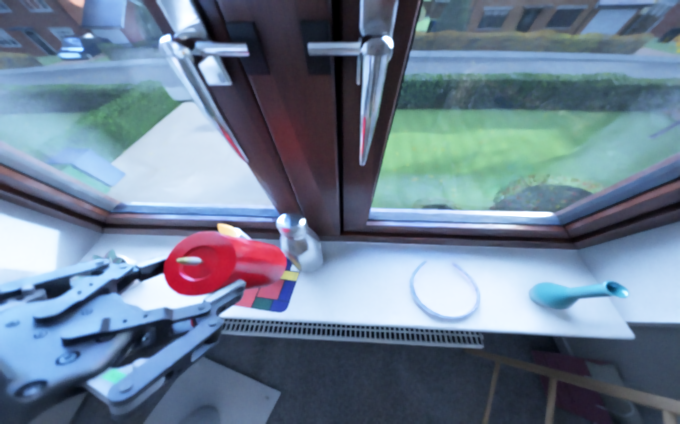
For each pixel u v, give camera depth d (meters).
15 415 0.090
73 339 0.113
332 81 0.174
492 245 0.521
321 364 1.135
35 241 0.460
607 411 0.801
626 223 0.394
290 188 0.344
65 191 0.419
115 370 0.113
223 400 1.044
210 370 1.119
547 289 0.421
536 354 1.119
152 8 0.144
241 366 1.137
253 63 0.162
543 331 0.421
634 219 0.383
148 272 0.192
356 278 0.494
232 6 0.134
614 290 0.342
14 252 0.432
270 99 0.191
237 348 1.188
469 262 0.512
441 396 1.046
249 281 0.215
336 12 0.160
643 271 0.407
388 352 1.162
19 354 0.106
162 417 1.011
